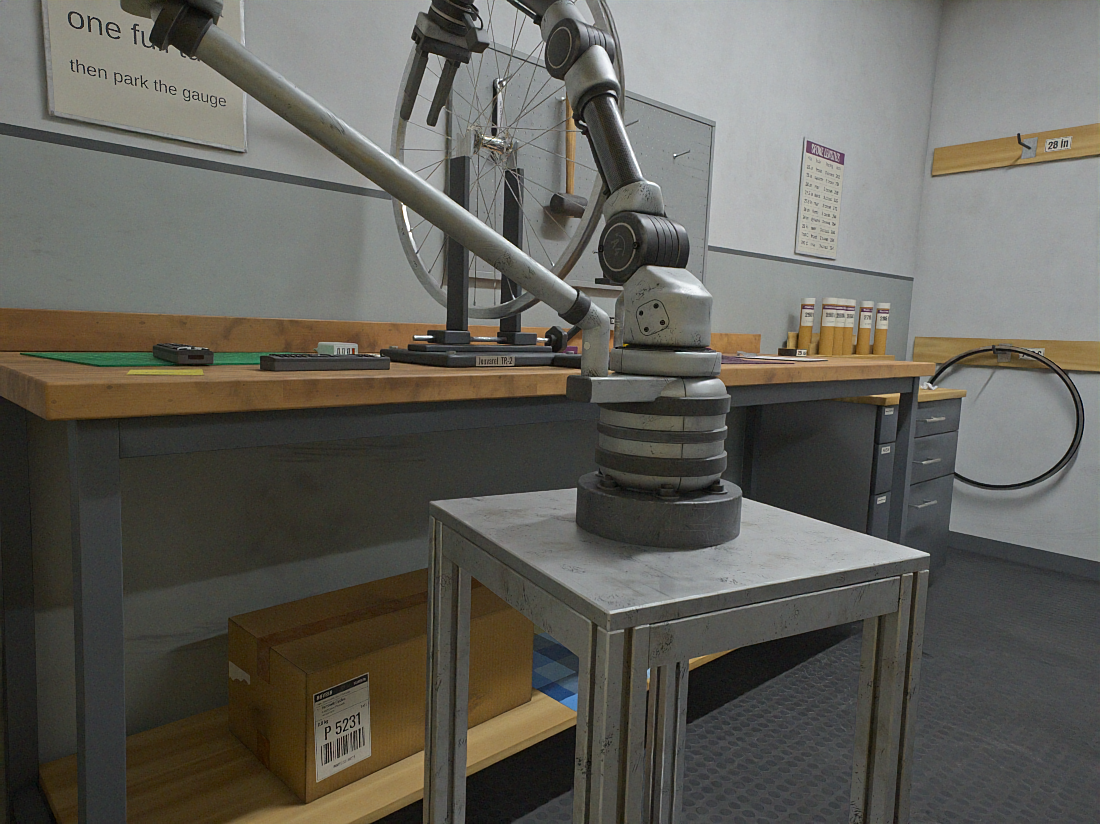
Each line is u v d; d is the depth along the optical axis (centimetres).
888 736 75.4
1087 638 255.8
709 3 237.0
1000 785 169.8
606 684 57.1
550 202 197.2
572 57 84.9
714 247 253.3
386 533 178.1
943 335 355.1
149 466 141.6
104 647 85.3
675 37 228.1
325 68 156.0
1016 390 334.9
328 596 151.9
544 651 180.5
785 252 283.8
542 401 127.1
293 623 138.2
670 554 71.3
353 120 161.3
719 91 245.5
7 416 121.0
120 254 134.6
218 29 53.5
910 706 76.2
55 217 127.8
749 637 64.3
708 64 240.1
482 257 65.3
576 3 200.1
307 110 56.4
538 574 65.9
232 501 152.7
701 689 207.3
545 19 88.8
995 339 337.8
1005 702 208.2
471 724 145.5
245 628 135.5
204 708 153.8
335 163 159.6
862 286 328.8
